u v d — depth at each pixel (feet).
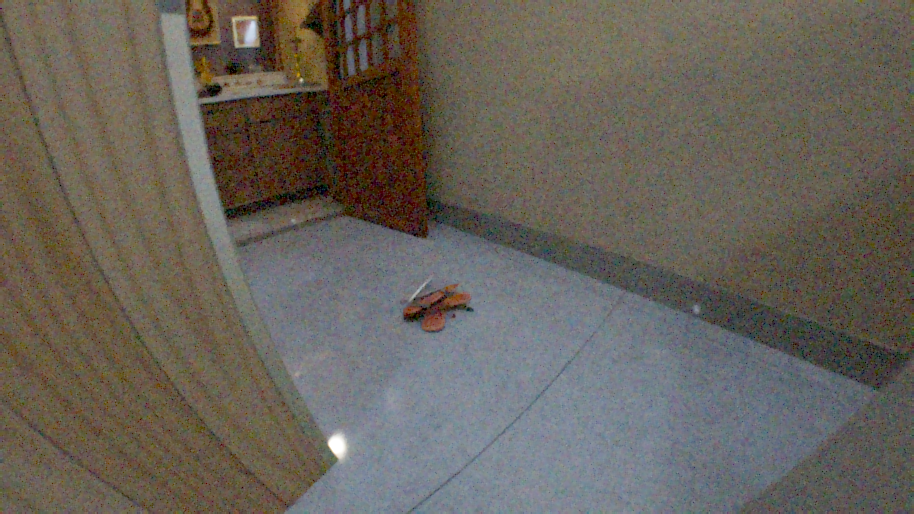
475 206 3.400
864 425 0.226
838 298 1.019
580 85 1.983
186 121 0.459
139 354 0.444
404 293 2.390
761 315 1.396
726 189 1.437
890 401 0.199
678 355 1.493
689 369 1.375
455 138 3.273
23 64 0.207
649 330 1.746
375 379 1.547
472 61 2.680
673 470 0.891
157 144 0.422
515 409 1.327
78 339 0.339
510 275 2.589
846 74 0.748
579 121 2.111
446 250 3.152
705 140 1.448
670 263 1.893
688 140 1.534
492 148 2.913
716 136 1.385
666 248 1.889
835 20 0.700
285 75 6.124
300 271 2.827
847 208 0.910
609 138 1.974
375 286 2.509
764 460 0.797
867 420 0.224
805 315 1.186
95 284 0.362
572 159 2.285
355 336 1.898
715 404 1.124
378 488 0.974
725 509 0.689
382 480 1.008
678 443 0.995
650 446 1.019
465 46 2.666
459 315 2.087
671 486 0.833
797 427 0.867
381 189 3.746
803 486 0.294
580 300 2.159
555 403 1.333
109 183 0.361
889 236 0.772
